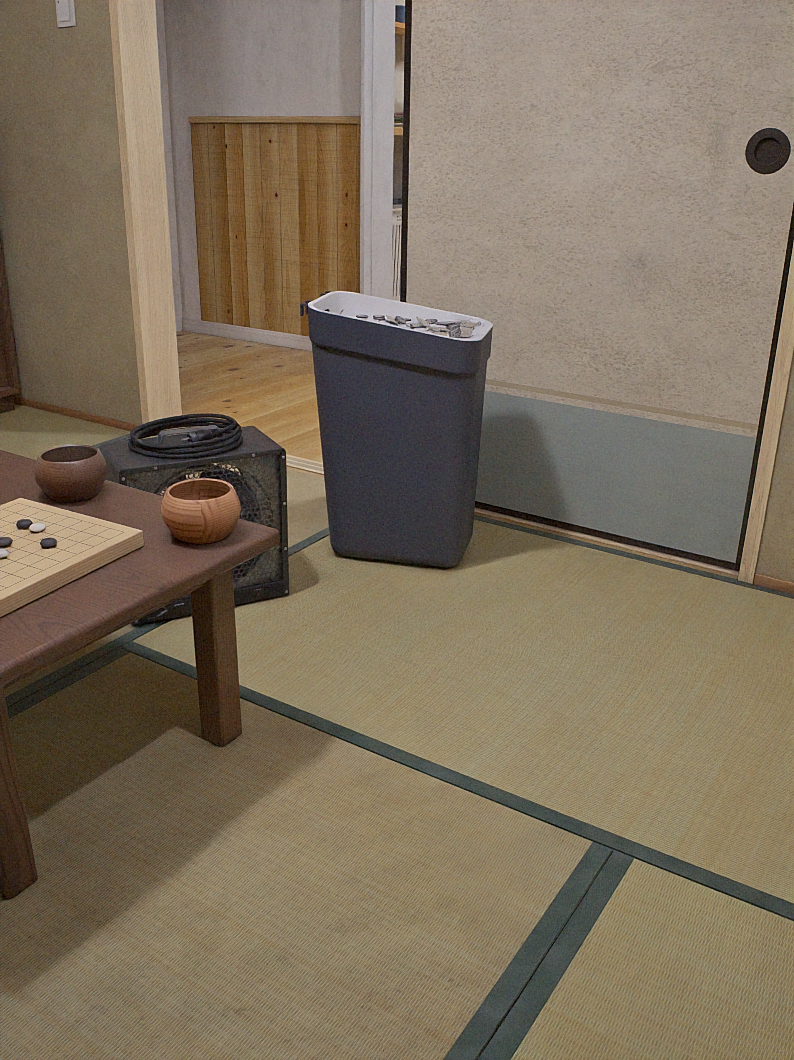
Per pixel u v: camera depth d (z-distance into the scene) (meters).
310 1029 0.949
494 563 1.991
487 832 1.227
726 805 1.280
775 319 1.771
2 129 2.707
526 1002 0.983
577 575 1.943
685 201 1.792
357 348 1.787
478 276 2.080
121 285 2.642
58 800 1.269
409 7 1.962
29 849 1.107
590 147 1.856
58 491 1.352
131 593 1.110
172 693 1.517
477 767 1.353
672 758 1.377
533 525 2.192
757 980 1.010
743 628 1.744
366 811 1.262
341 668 1.596
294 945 1.050
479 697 1.521
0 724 1.031
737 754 1.387
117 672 1.572
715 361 1.859
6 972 1.004
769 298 1.765
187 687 1.534
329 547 2.054
